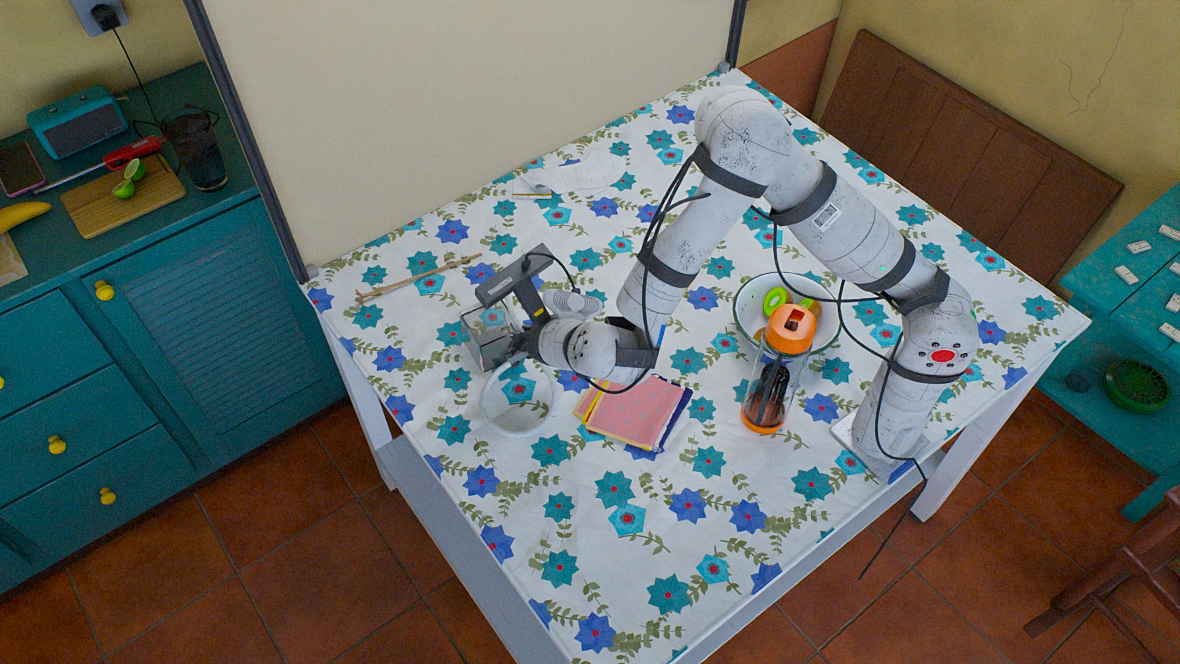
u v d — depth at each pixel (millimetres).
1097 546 2123
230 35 1208
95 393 1766
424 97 1495
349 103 1407
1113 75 2153
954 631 1998
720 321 1528
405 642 1988
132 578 2083
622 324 1109
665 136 1829
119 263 1600
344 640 1992
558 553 1267
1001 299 1556
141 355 1773
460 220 1681
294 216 1492
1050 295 1561
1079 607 1954
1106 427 2146
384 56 1389
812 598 2047
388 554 2118
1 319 1526
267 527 2162
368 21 1328
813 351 1402
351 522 2169
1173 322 1839
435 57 1453
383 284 1583
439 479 1345
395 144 1525
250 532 2154
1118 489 2216
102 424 1832
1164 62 2042
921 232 1657
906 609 2030
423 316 1537
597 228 1667
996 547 2122
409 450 2025
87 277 1577
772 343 1215
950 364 1133
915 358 1141
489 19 1470
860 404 1421
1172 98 2067
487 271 1601
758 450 1370
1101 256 1954
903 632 1997
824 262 1050
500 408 1420
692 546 1273
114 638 1997
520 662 1732
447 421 1405
